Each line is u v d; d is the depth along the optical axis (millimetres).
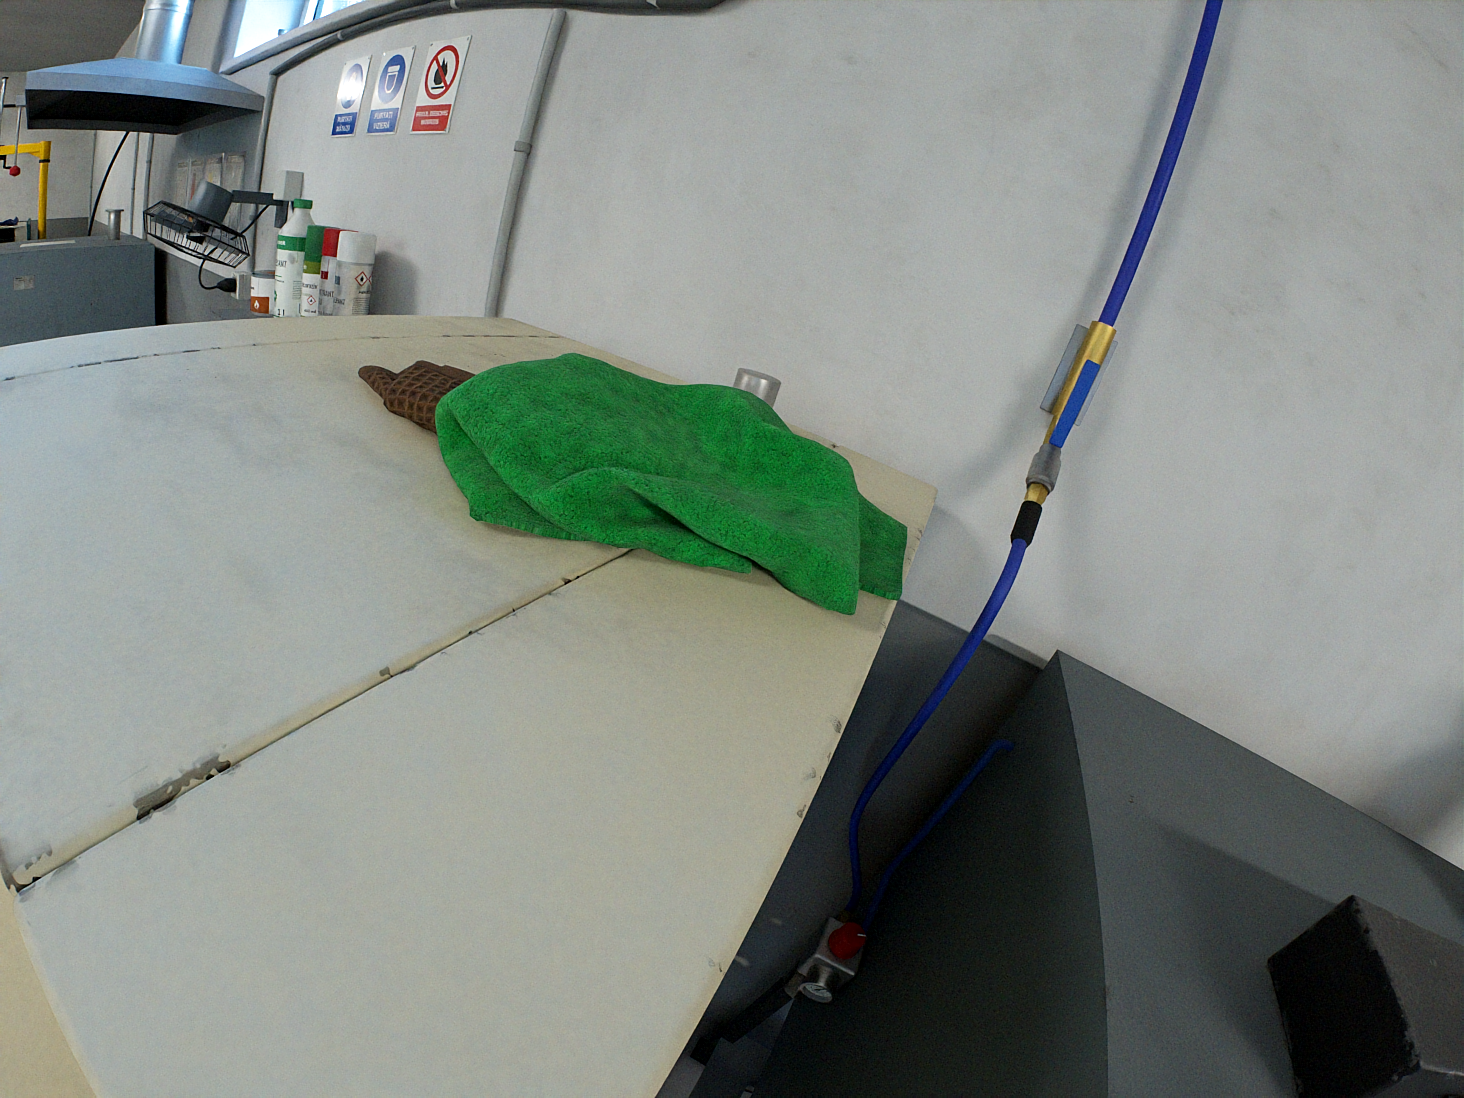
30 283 968
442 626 148
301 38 736
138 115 996
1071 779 324
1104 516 473
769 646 192
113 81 530
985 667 575
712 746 142
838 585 209
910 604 593
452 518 200
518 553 194
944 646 590
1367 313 294
